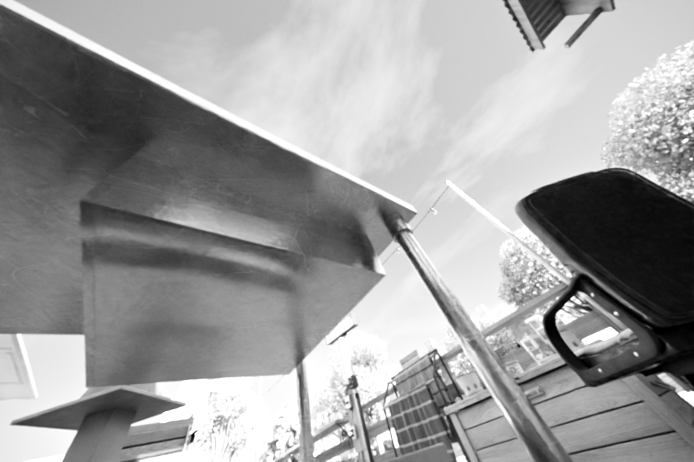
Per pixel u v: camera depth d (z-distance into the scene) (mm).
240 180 419
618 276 732
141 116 326
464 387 1743
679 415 951
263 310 480
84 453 731
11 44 262
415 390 2195
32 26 257
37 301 494
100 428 773
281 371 722
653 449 985
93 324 391
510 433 1361
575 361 921
